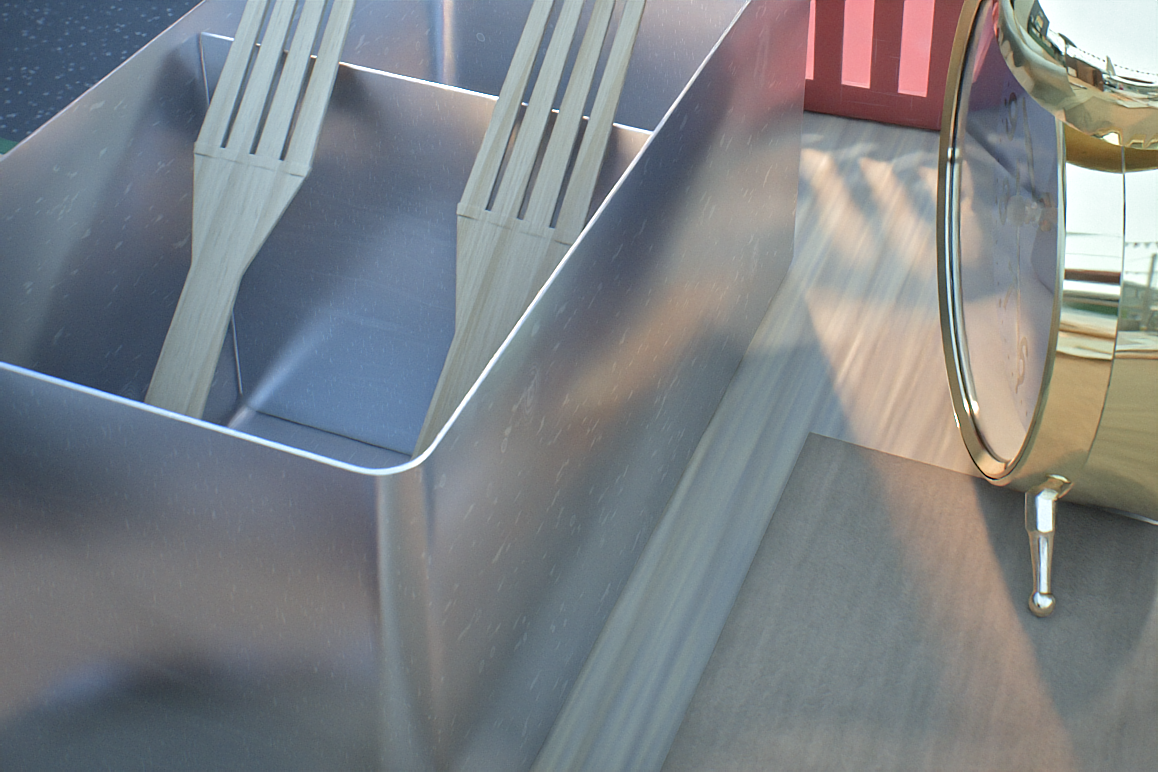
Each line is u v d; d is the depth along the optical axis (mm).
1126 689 330
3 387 256
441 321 361
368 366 374
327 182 355
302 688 263
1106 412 311
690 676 334
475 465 258
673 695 330
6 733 296
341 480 240
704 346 373
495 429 263
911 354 418
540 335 274
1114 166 305
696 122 336
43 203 312
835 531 362
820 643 337
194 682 272
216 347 324
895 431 395
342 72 341
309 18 341
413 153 344
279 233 365
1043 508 344
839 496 371
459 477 253
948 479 377
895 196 475
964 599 348
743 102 367
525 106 329
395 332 367
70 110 314
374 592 248
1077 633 341
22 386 254
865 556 357
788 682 329
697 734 318
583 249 286
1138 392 309
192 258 331
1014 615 345
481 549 267
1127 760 316
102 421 251
